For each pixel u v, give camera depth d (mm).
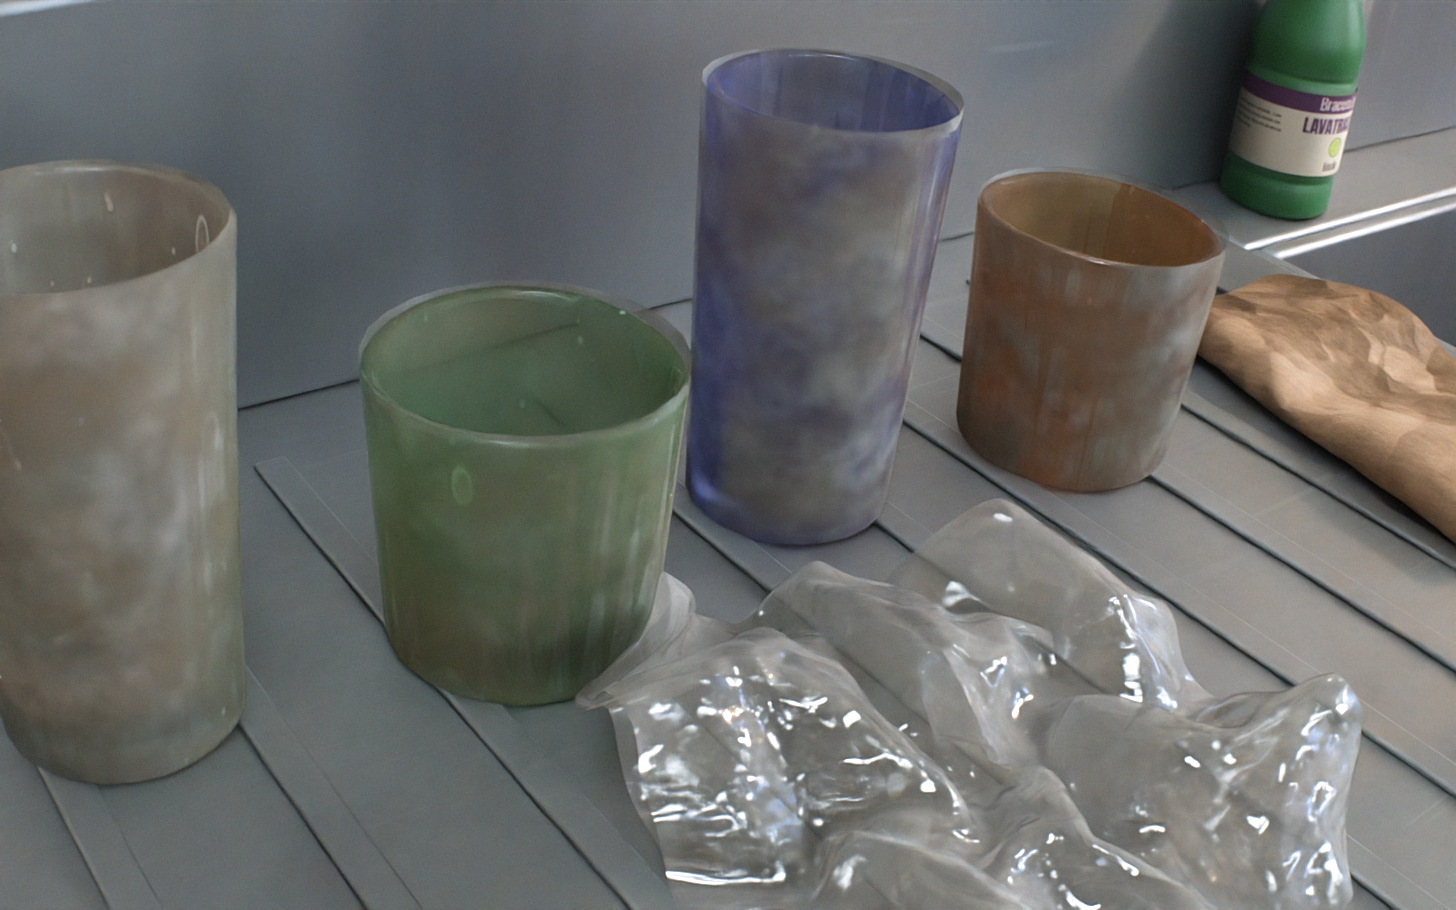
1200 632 509
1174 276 531
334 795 407
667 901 388
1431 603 535
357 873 385
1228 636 505
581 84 599
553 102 595
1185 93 828
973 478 580
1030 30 734
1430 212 890
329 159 549
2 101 467
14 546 359
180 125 508
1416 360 669
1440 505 566
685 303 681
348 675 453
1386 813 439
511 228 610
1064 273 533
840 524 529
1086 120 788
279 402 581
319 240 561
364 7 530
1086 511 567
